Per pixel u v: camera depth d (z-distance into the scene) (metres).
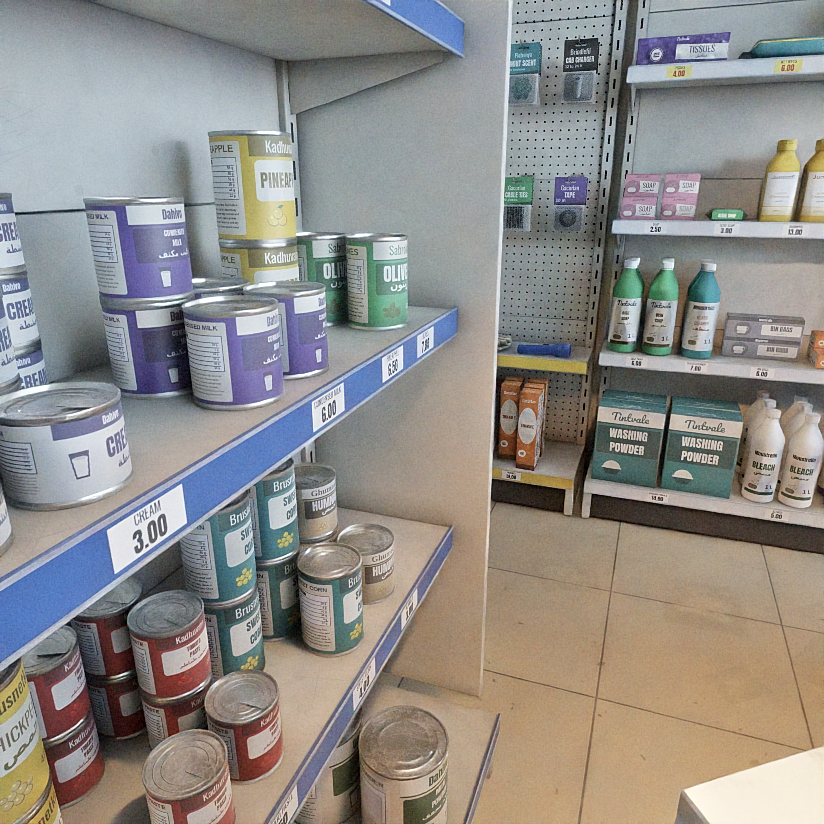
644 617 1.611
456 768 1.035
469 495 1.025
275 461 0.504
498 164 0.852
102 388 0.405
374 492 1.087
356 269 0.775
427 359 0.976
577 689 1.384
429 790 0.867
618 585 1.739
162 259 0.518
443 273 0.925
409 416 1.018
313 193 0.955
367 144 0.904
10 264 0.469
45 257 0.582
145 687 0.599
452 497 1.037
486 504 1.020
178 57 0.707
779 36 1.745
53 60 0.567
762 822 0.299
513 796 1.145
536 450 2.087
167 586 0.793
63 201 0.593
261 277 0.696
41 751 0.467
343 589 0.737
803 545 1.875
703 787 0.316
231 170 0.660
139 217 0.500
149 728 0.621
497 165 0.852
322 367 0.616
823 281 1.889
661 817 1.106
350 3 0.597
